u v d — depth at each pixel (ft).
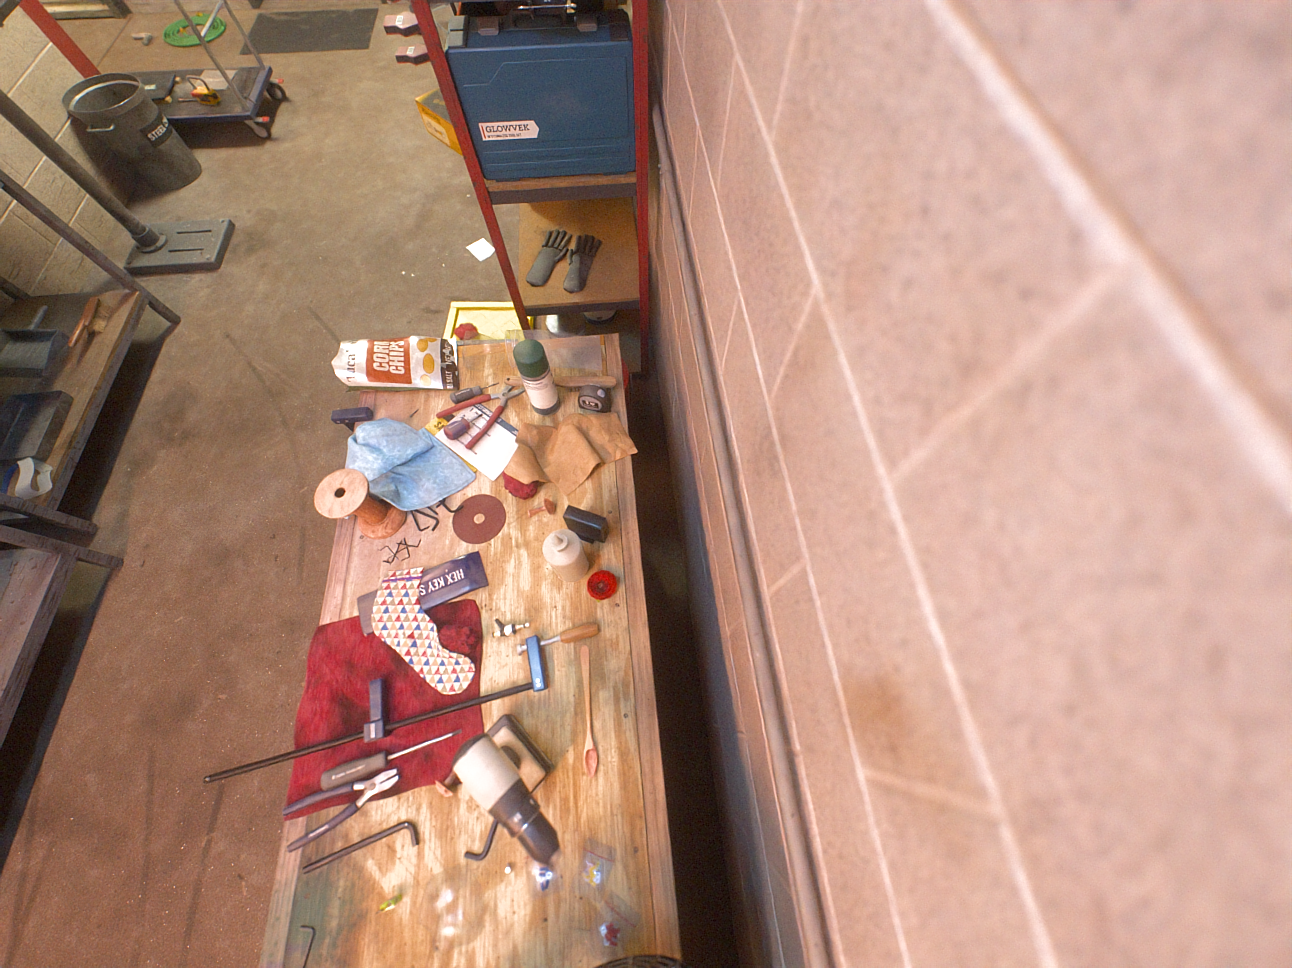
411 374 3.856
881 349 1.147
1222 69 0.481
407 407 3.876
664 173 3.893
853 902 1.652
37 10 8.829
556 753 2.861
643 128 4.282
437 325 8.051
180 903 4.843
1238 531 0.506
